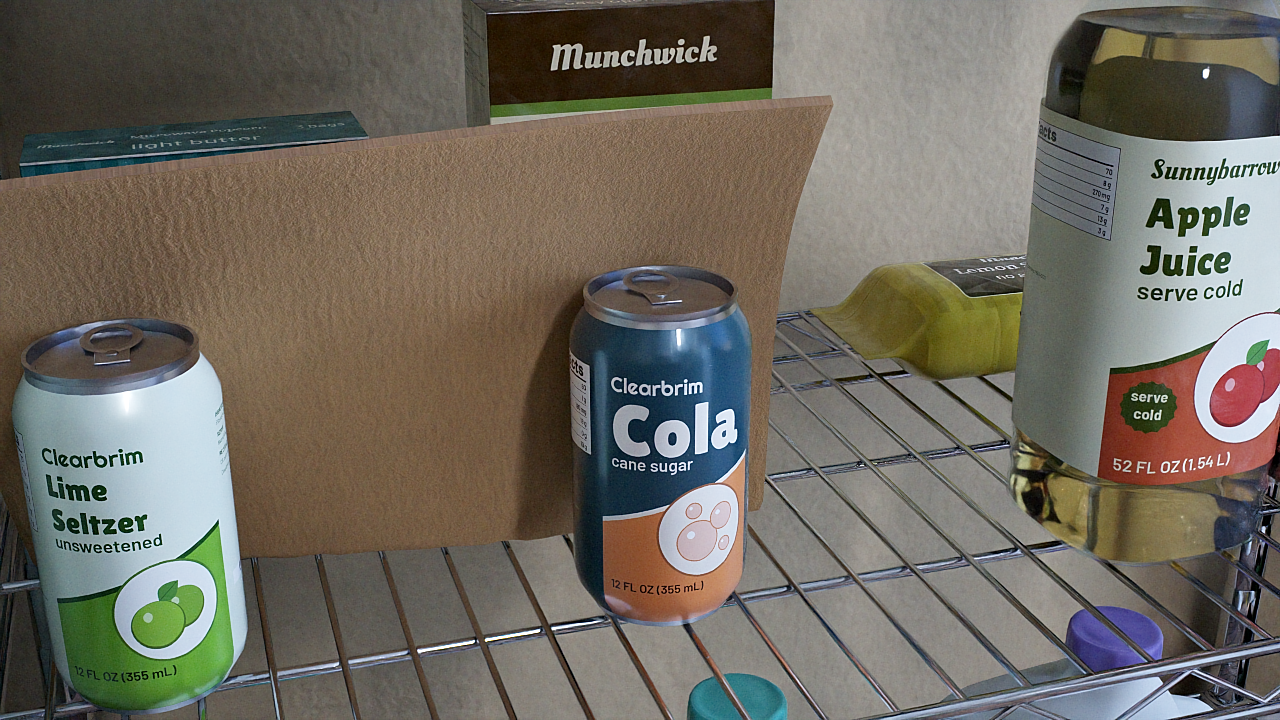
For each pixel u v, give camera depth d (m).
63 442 0.470
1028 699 0.525
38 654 0.808
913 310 0.766
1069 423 0.599
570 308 0.571
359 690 0.920
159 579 0.491
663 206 0.541
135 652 0.497
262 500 0.591
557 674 0.959
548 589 0.935
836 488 0.672
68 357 0.492
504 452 0.601
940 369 0.761
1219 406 0.580
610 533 0.549
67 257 0.485
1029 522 1.029
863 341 0.776
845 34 0.865
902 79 0.885
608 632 0.959
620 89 0.670
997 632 1.055
